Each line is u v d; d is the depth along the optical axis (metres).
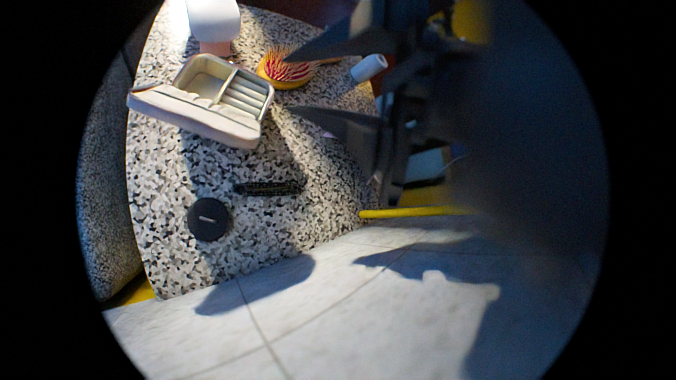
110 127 0.110
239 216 0.183
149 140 0.115
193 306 0.106
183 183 0.142
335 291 0.122
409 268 0.132
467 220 0.202
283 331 0.083
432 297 0.088
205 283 0.145
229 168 0.179
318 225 0.254
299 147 0.245
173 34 0.112
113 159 0.125
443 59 0.057
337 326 0.083
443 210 0.193
